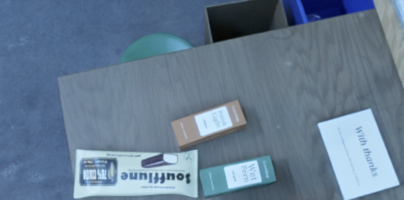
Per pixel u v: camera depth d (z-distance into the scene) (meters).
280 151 0.729
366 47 0.769
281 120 0.741
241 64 0.763
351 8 1.650
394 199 0.710
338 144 0.718
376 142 0.718
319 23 0.780
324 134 0.722
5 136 1.635
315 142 0.732
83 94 0.753
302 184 0.717
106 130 0.739
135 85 0.756
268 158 0.692
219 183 0.684
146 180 0.702
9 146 1.627
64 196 1.585
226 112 0.709
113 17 1.740
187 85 0.755
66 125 0.741
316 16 1.603
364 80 0.756
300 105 0.746
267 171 0.688
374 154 0.714
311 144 0.731
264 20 1.550
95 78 0.759
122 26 1.731
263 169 0.689
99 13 1.744
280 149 0.730
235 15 1.481
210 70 0.761
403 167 0.722
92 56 1.704
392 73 0.758
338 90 0.752
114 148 0.732
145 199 0.713
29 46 1.715
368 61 0.763
